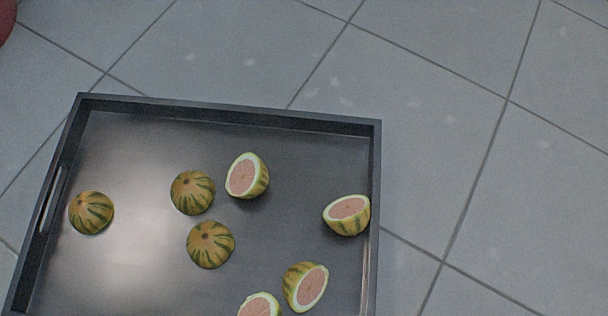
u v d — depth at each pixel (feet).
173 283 1.612
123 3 2.330
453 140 1.963
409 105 2.043
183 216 1.733
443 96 2.071
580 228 1.776
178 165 1.833
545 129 2.002
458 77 2.126
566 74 2.163
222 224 1.683
